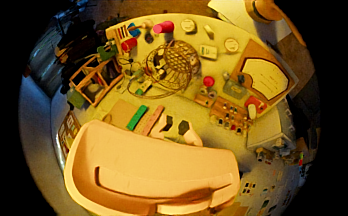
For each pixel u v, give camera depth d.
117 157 0.051
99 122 0.061
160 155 0.067
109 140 0.056
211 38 0.289
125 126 0.645
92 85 0.980
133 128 0.614
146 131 0.600
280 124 0.238
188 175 0.062
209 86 0.515
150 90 0.853
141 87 0.740
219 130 0.642
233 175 0.074
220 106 0.588
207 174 0.067
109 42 0.466
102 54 0.469
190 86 0.644
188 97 0.763
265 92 0.303
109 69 0.791
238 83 0.406
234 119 0.587
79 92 0.547
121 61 0.723
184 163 0.069
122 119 0.675
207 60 0.407
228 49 0.277
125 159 0.052
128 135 0.067
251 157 0.493
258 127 0.469
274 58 0.141
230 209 0.276
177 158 0.070
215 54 0.332
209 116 0.706
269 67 0.195
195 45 0.363
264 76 0.249
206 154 0.085
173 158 0.069
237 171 0.080
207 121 0.684
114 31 0.389
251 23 0.138
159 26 0.257
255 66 0.253
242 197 0.315
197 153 0.082
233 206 0.286
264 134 0.372
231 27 0.188
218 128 0.651
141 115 0.660
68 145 0.358
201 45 0.328
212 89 0.560
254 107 0.386
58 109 0.797
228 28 0.200
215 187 0.060
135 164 0.053
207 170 0.071
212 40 0.296
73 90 0.497
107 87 0.832
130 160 0.054
